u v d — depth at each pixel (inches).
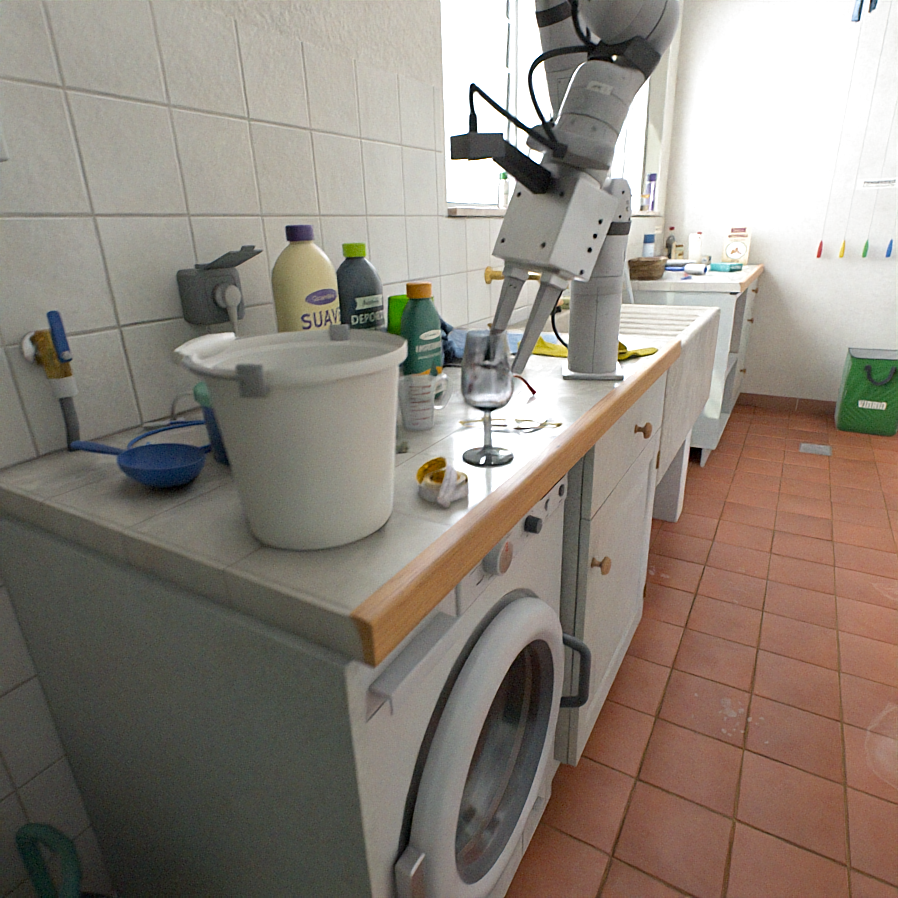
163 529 22.63
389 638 17.66
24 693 31.90
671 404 60.73
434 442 30.84
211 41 35.43
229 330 39.77
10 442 29.45
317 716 18.99
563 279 24.90
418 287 35.54
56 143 29.16
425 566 19.36
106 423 33.49
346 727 18.34
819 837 46.14
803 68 125.81
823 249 134.30
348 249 39.24
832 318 137.70
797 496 102.45
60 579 26.11
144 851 32.66
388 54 49.77
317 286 33.99
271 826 23.38
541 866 44.78
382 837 24.73
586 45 24.62
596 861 44.99
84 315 31.56
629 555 54.44
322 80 43.48
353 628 17.19
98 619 25.41
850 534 89.68
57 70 28.72
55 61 28.58
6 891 32.70
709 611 73.23
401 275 55.70
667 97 133.26
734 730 56.07
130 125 32.10
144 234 33.71
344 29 45.01
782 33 125.69
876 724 56.17
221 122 36.84
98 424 33.11
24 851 25.16
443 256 61.56
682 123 140.22
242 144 38.40
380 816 24.29
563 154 22.43
